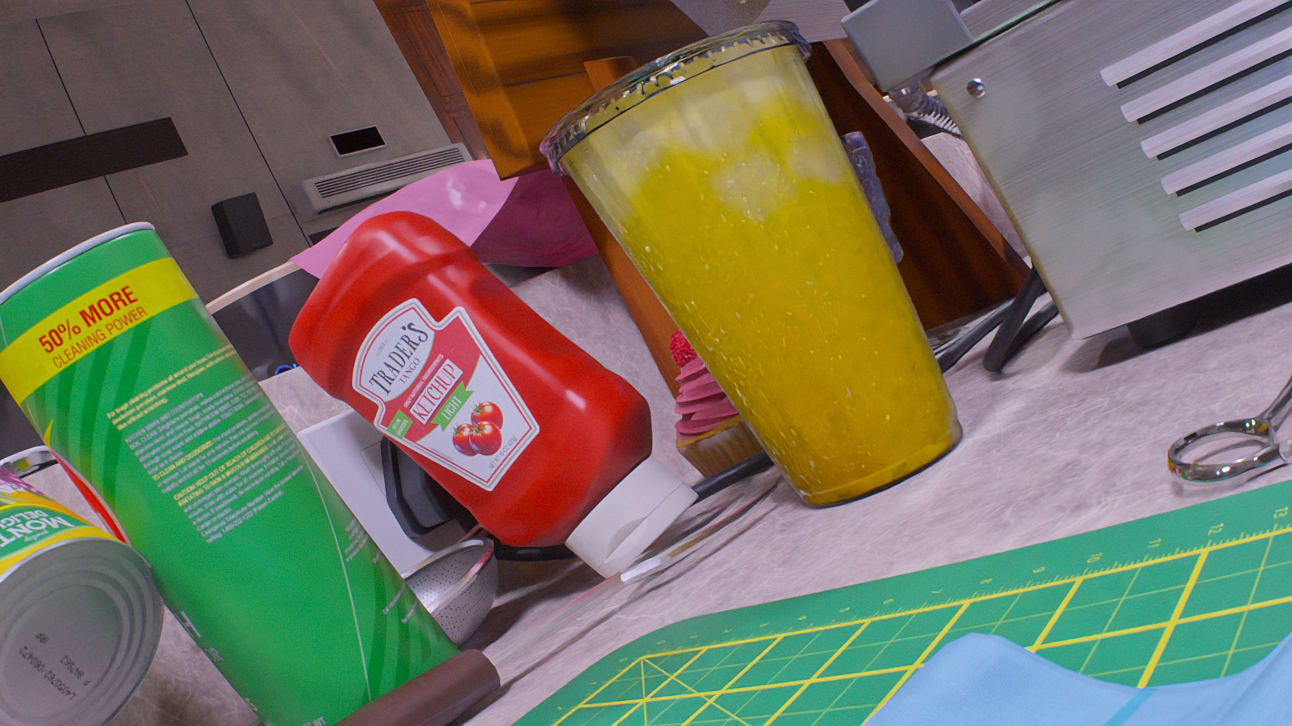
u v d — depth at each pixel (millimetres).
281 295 578
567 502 378
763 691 211
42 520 260
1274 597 142
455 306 381
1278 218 291
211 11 5648
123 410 271
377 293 385
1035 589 194
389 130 6243
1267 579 148
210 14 5637
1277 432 211
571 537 383
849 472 341
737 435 485
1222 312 344
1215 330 325
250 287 567
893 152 690
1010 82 328
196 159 5305
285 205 5590
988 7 320
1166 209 312
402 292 385
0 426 456
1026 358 446
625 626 327
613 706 246
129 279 277
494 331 380
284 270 571
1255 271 302
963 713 136
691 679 240
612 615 349
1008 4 316
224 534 281
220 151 5419
